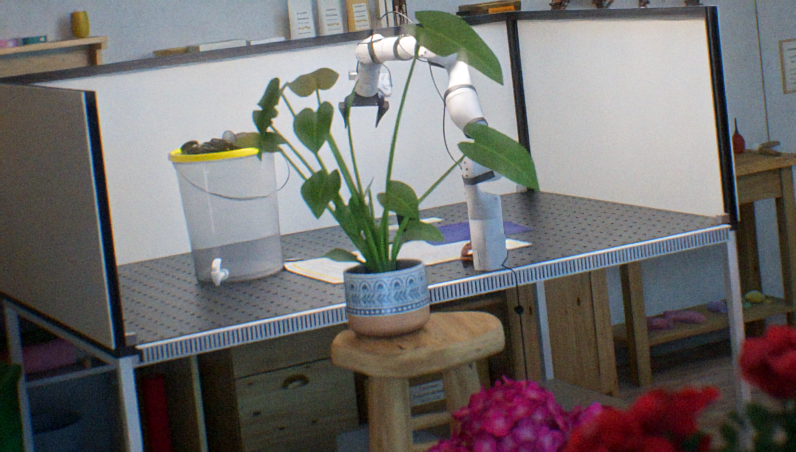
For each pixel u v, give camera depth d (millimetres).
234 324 4558
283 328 4591
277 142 2978
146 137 5711
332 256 3074
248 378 5972
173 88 5752
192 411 5898
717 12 5252
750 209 7569
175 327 4597
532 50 6235
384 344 2998
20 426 4970
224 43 6374
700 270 7564
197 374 5862
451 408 3163
